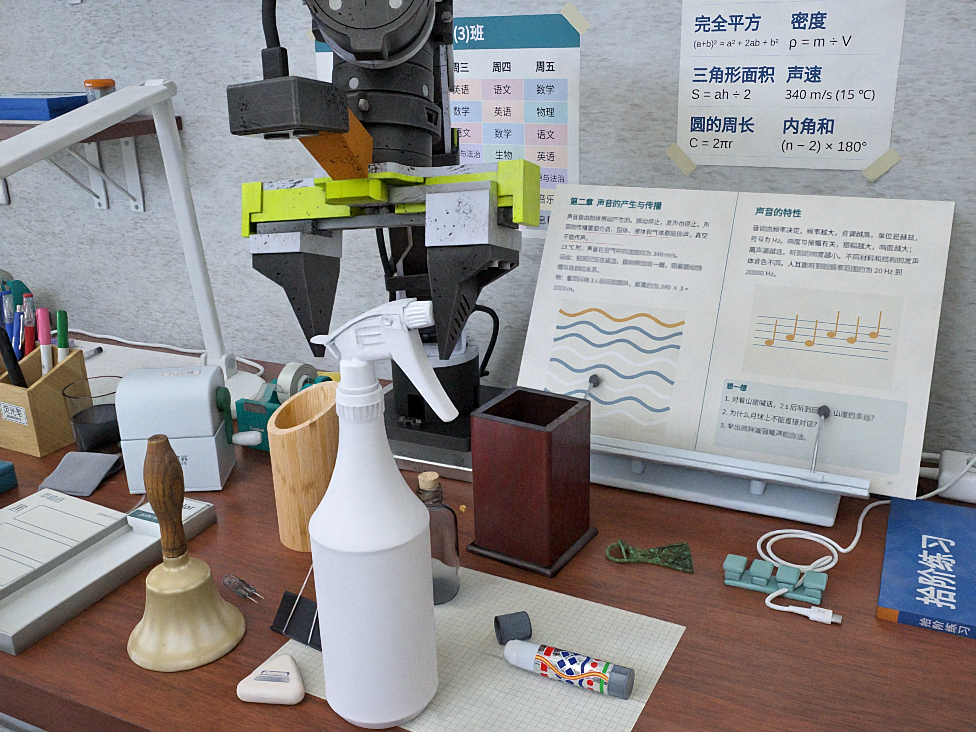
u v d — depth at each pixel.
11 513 0.846
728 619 0.677
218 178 1.205
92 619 0.696
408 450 0.932
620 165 0.968
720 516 0.820
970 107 0.815
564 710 0.589
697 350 0.855
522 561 0.747
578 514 0.767
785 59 0.867
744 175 0.917
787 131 0.886
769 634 0.659
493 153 1.025
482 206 0.469
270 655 0.650
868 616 0.676
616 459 0.907
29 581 0.727
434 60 0.736
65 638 0.675
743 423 0.826
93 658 0.652
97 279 1.363
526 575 0.738
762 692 0.601
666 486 0.851
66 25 1.234
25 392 0.948
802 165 0.890
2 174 0.745
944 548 0.740
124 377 0.872
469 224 0.473
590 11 0.932
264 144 1.156
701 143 0.924
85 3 1.209
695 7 0.886
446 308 0.490
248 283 1.240
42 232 1.382
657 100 0.931
